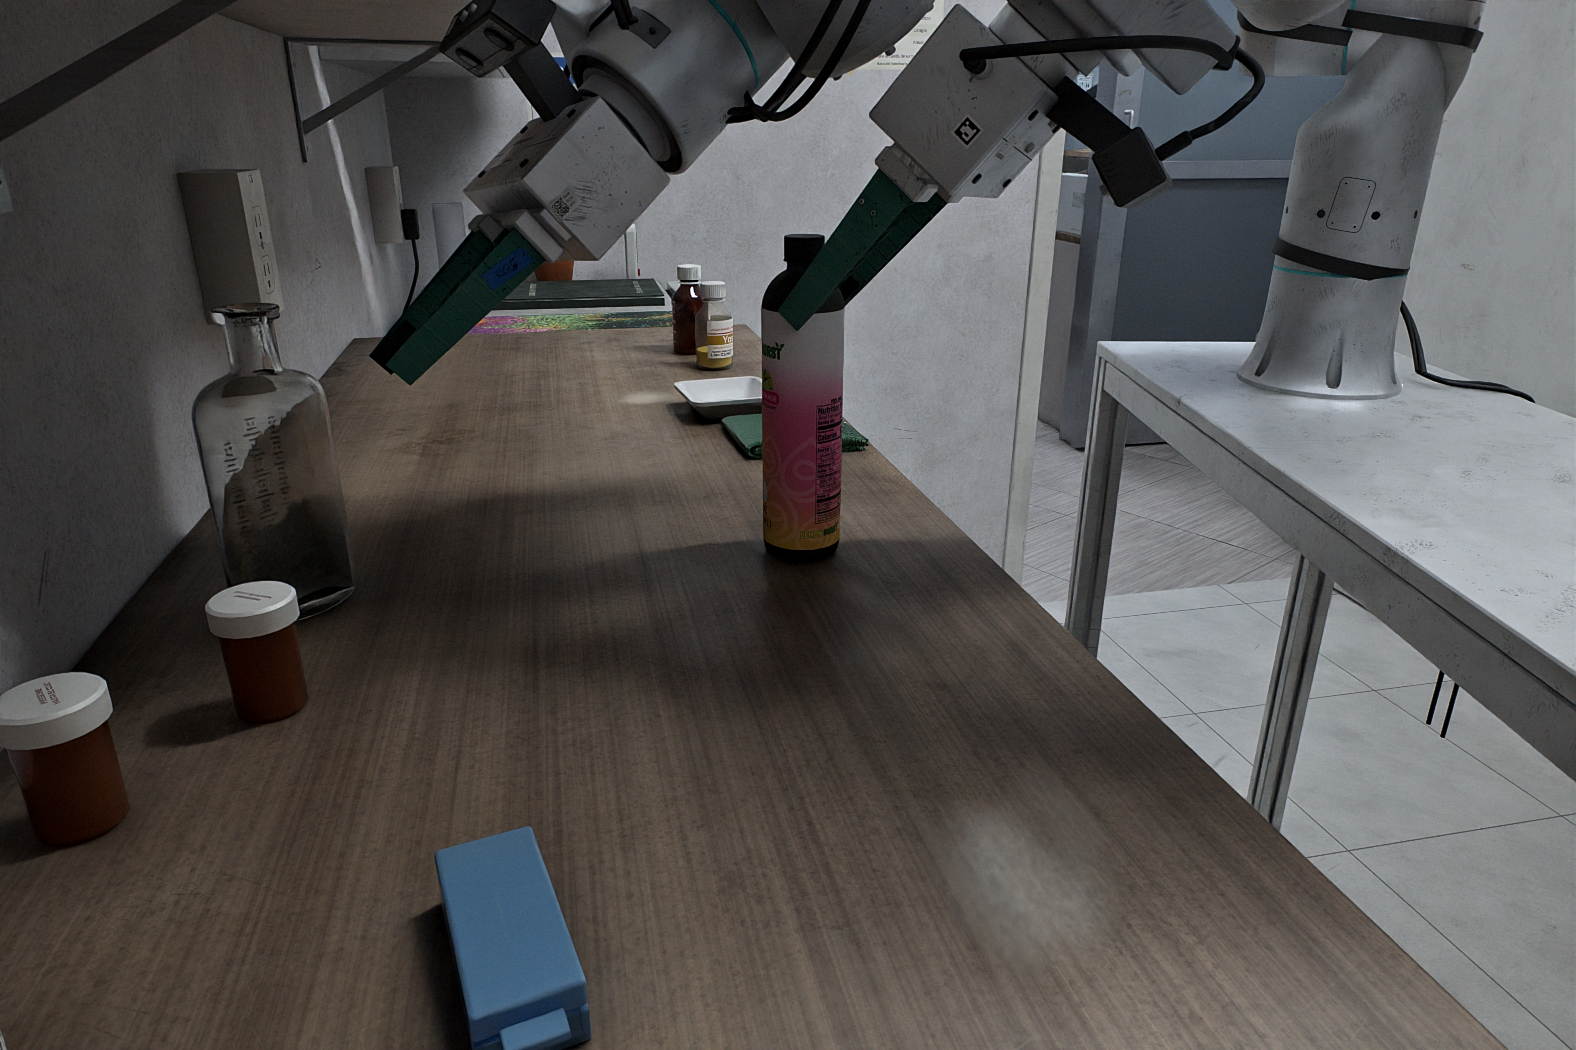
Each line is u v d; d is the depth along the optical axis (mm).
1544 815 1865
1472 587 612
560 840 417
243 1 803
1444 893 1674
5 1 542
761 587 645
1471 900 1659
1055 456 3872
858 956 359
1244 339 3948
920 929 372
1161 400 1084
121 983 348
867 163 2114
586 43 614
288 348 1055
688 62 610
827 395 643
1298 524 797
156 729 492
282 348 1032
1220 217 3742
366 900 384
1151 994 345
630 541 716
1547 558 654
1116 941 367
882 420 2327
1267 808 1523
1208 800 444
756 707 512
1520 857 1758
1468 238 2276
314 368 1161
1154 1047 325
